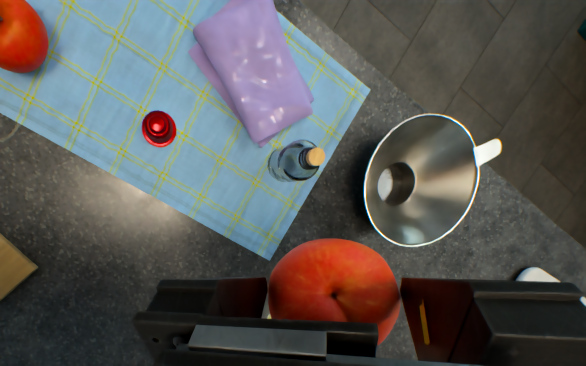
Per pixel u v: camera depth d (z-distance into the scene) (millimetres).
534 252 469
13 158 316
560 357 80
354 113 365
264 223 381
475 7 1229
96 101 315
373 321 170
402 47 1221
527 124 1408
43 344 374
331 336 87
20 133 312
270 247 391
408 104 374
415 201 379
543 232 462
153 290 380
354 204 397
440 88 1292
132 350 396
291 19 328
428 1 1192
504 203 436
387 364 81
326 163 375
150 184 346
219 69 308
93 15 296
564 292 84
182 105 330
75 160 327
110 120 322
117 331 386
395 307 174
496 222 442
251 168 361
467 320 95
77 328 376
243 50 300
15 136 312
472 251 448
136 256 365
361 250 182
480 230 441
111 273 365
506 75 1328
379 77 360
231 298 130
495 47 1287
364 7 1158
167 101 327
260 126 324
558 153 1478
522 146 1433
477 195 425
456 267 451
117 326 384
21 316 360
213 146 347
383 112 371
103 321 379
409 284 162
